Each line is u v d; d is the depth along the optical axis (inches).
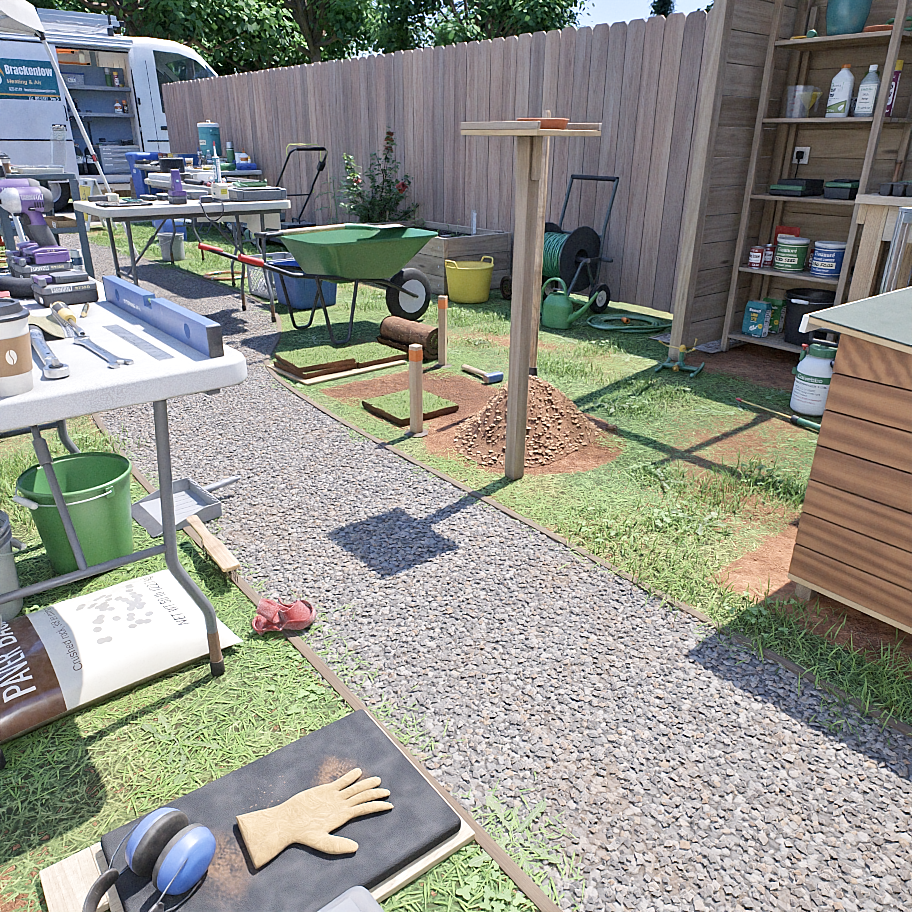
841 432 66.82
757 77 145.35
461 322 185.15
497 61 218.18
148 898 42.88
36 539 84.61
